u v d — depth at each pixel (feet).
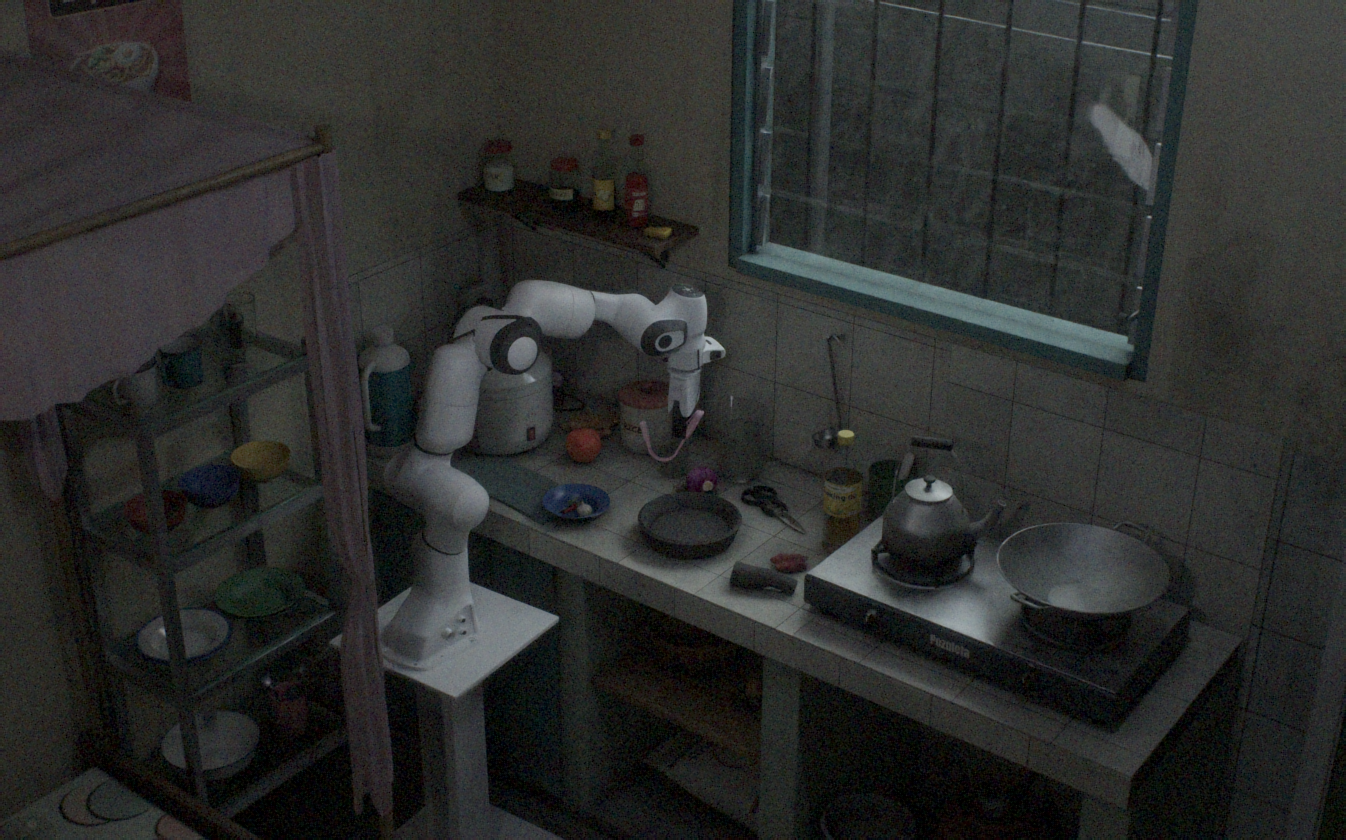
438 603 11.216
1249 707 11.199
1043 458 11.480
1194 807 11.070
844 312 12.092
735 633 11.174
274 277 12.129
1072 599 10.453
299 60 11.774
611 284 13.403
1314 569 10.559
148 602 12.006
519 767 13.293
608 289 13.443
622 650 12.796
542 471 12.828
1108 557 10.673
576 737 12.807
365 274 12.830
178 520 11.043
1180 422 10.749
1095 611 10.333
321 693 13.744
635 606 12.775
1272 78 9.643
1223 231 10.140
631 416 12.935
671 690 12.410
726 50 11.931
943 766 13.062
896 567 11.021
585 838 13.003
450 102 13.090
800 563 11.525
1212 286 10.311
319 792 13.492
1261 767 11.304
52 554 11.224
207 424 11.998
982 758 12.789
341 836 13.025
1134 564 10.552
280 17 11.538
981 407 11.645
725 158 12.276
